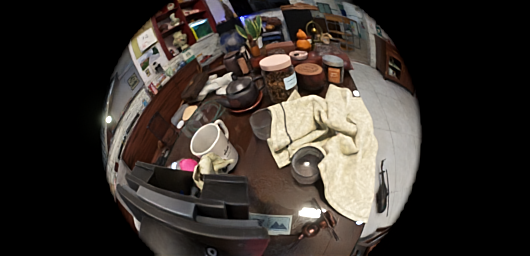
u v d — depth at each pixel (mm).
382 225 258
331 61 338
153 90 749
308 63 408
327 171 189
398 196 301
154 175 57
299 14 941
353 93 364
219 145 256
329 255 120
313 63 431
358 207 159
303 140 269
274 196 260
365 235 313
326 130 259
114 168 317
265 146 348
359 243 215
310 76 358
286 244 179
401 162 445
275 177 288
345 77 430
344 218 172
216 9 1150
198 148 290
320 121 268
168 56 881
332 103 267
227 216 54
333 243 141
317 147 224
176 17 698
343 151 237
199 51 1284
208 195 55
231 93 389
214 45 1488
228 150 287
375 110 849
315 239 167
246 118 435
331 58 355
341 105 262
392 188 400
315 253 140
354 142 224
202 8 939
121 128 518
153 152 791
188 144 453
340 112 241
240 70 643
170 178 80
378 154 632
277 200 253
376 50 904
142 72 639
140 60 539
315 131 297
